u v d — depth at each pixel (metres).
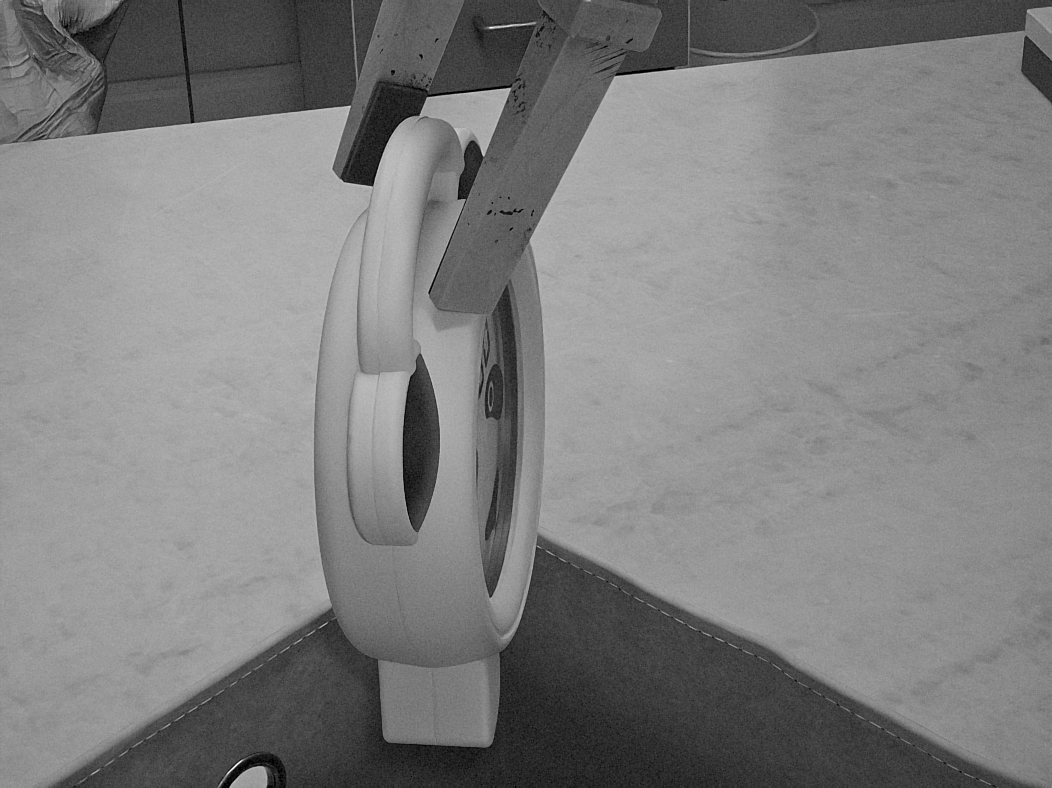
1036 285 1.604
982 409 1.474
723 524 1.375
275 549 1.364
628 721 0.900
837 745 0.823
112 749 0.792
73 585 1.339
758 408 1.481
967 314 1.574
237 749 0.844
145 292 1.626
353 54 2.741
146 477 1.431
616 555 1.351
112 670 1.273
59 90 1.998
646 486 1.410
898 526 1.369
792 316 1.577
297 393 1.509
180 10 2.603
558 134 0.609
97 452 1.456
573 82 0.599
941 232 1.672
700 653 0.854
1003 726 1.216
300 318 1.590
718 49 3.279
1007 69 1.904
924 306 1.584
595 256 1.654
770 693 0.836
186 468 1.438
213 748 0.834
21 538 1.380
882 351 1.536
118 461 1.447
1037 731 1.212
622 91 1.886
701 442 1.449
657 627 0.864
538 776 0.958
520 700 0.943
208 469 1.437
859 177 1.748
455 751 0.942
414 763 0.925
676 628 0.857
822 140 1.802
